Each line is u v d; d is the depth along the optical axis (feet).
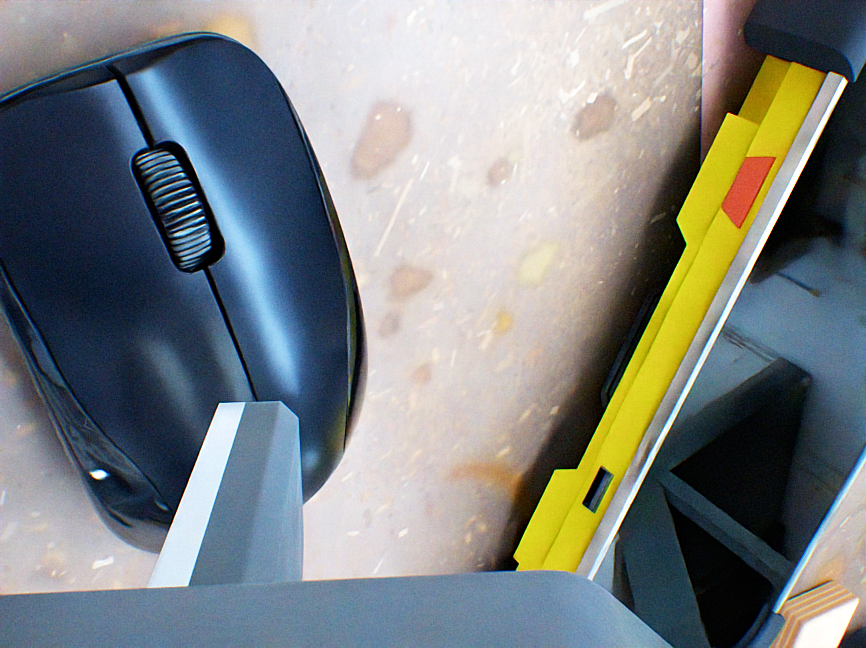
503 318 0.848
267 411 0.379
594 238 0.872
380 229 0.727
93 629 0.174
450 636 0.173
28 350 0.525
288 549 0.322
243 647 0.170
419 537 0.917
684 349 0.842
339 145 0.674
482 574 0.189
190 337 0.534
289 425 0.376
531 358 0.894
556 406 0.951
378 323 0.767
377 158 0.696
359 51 0.650
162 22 0.565
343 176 0.687
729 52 0.862
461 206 0.764
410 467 0.865
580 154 0.814
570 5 0.737
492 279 0.820
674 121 0.864
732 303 0.815
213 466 0.327
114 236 0.514
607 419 0.894
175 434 0.551
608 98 0.803
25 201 0.503
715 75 0.865
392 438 0.836
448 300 0.800
